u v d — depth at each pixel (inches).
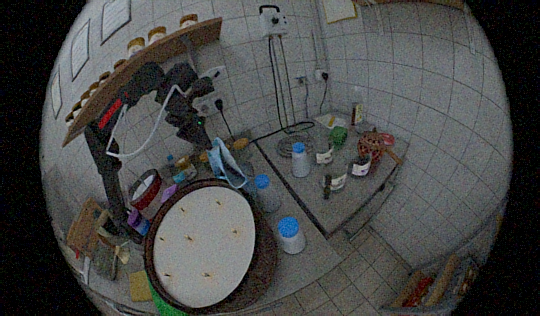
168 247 7.30
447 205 9.05
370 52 17.63
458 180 7.05
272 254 8.37
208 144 10.55
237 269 6.33
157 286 3.60
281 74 26.56
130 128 15.94
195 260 6.69
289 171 19.12
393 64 14.63
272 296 6.70
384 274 19.06
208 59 19.06
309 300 20.75
